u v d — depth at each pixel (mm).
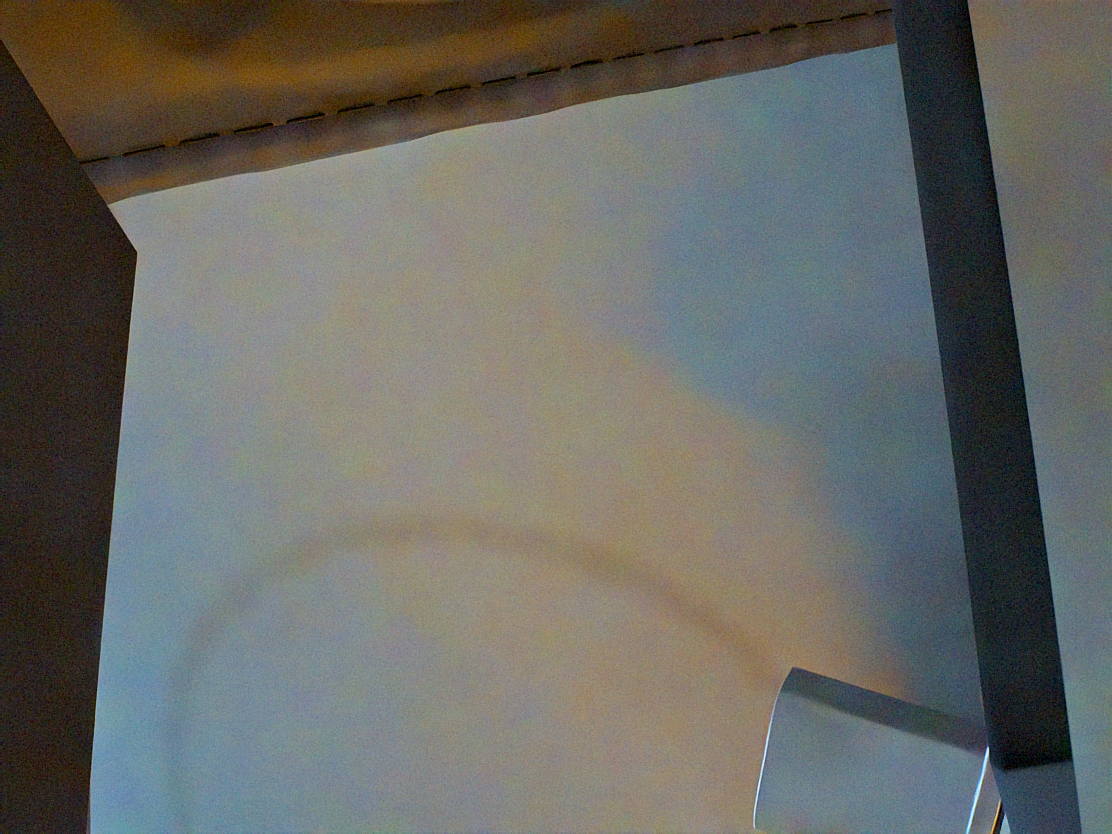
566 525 186
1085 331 51
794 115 164
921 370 169
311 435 191
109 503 76
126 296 80
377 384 187
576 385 180
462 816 203
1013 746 52
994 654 53
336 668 201
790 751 166
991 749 52
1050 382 51
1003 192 55
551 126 171
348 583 196
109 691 212
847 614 181
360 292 184
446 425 186
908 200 164
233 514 198
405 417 187
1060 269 53
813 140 165
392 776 204
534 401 182
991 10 60
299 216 182
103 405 77
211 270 188
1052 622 53
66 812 69
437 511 190
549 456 184
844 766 165
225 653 205
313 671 202
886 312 168
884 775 165
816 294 170
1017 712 52
